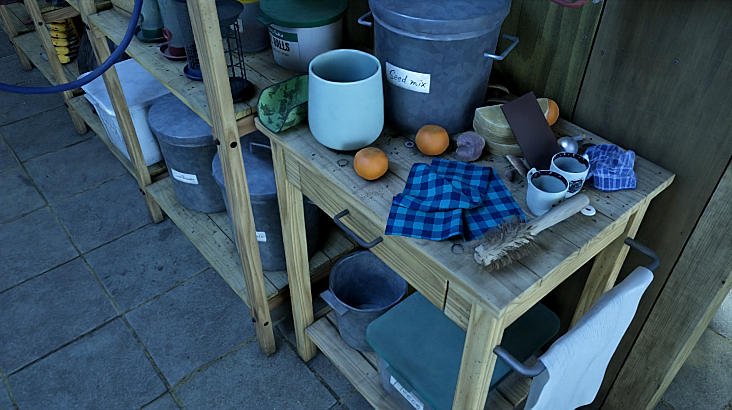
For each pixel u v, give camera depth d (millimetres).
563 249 933
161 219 2237
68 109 2621
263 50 1519
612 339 1161
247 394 1692
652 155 1115
